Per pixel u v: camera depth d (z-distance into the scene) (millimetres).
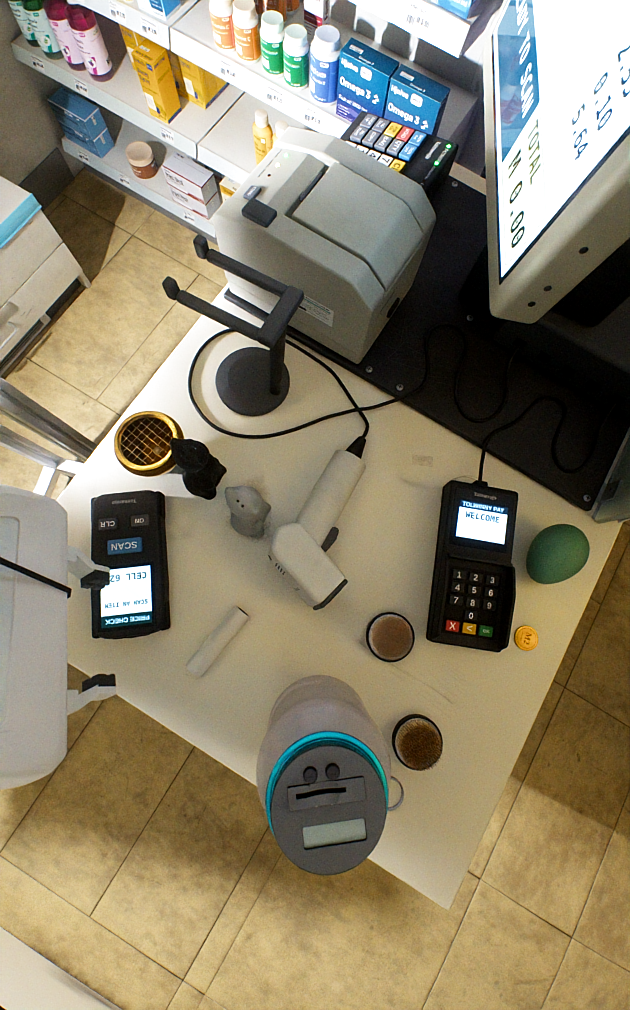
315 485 513
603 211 268
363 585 517
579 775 1384
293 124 1290
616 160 247
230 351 568
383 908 1270
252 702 481
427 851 463
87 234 1669
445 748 485
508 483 557
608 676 1456
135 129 1608
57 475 1355
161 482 526
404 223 453
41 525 341
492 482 555
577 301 491
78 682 1339
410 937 1260
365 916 1263
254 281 392
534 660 513
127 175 1561
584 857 1336
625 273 435
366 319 465
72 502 513
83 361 1559
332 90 940
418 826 467
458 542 501
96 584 382
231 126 1273
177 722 472
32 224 1282
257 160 1202
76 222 1677
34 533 333
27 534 327
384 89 872
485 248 508
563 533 492
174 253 1678
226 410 551
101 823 1265
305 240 432
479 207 634
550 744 1398
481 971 1254
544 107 321
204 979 1204
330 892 1269
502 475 558
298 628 502
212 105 1284
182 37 988
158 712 473
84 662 478
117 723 1323
